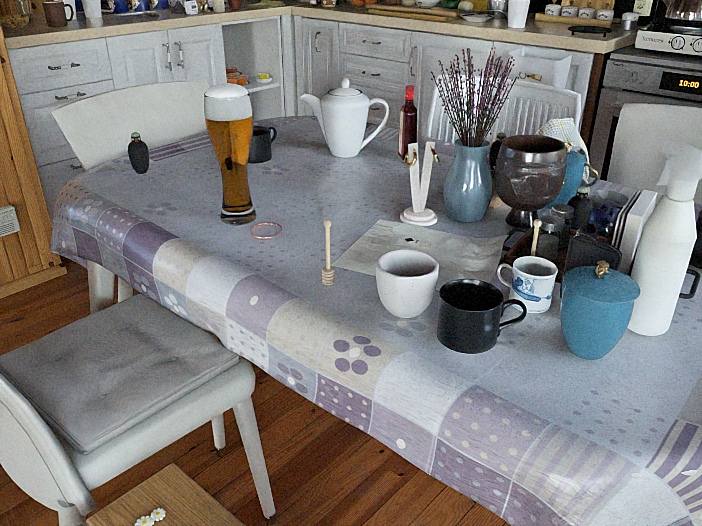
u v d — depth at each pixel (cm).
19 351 124.2
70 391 113.4
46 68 242.2
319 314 89.9
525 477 68.2
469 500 154.0
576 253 89.9
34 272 244.8
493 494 73.1
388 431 81.6
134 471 161.7
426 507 152.4
